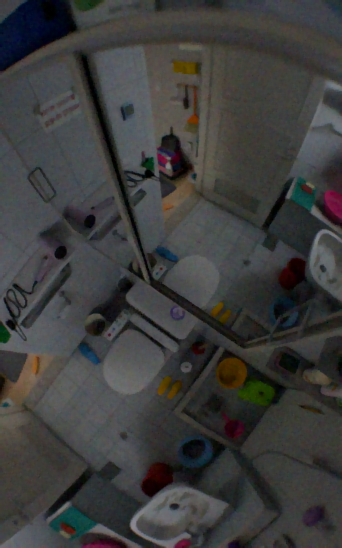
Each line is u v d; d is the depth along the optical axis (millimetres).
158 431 1494
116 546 596
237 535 420
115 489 1249
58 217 870
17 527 349
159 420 1531
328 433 632
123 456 1415
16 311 759
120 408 1588
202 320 620
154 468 1268
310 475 517
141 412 1566
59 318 1328
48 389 1671
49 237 813
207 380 1548
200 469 1325
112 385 1256
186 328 1018
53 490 829
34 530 536
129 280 1785
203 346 1342
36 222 775
